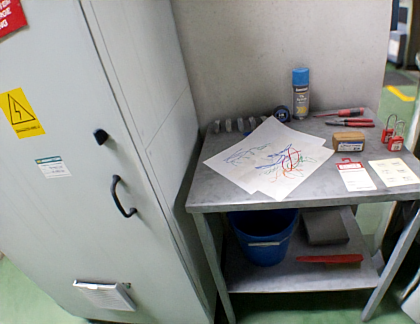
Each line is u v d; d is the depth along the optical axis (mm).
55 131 517
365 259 1025
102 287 900
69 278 950
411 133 900
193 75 1003
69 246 797
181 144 861
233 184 736
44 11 367
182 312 1020
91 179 595
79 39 395
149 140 617
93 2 407
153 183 621
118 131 504
